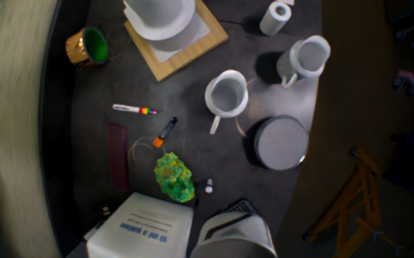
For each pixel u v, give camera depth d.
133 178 0.399
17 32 0.208
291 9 0.318
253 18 0.331
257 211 0.369
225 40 0.339
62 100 0.362
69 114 0.396
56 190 0.361
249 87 0.349
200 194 0.385
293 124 0.314
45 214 0.331
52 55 0.300
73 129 0.406
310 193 1.243
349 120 1.144
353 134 1.151
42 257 0.292
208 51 0.349
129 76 0.373
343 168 1.189
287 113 0.346
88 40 0.344
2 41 0.183
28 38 0.238
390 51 1.011
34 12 0.230
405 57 0.986
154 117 0.377
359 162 1.093
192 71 0.358
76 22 0.341
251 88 0.349
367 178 1.167
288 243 1.313
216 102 0.354
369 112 1.111
